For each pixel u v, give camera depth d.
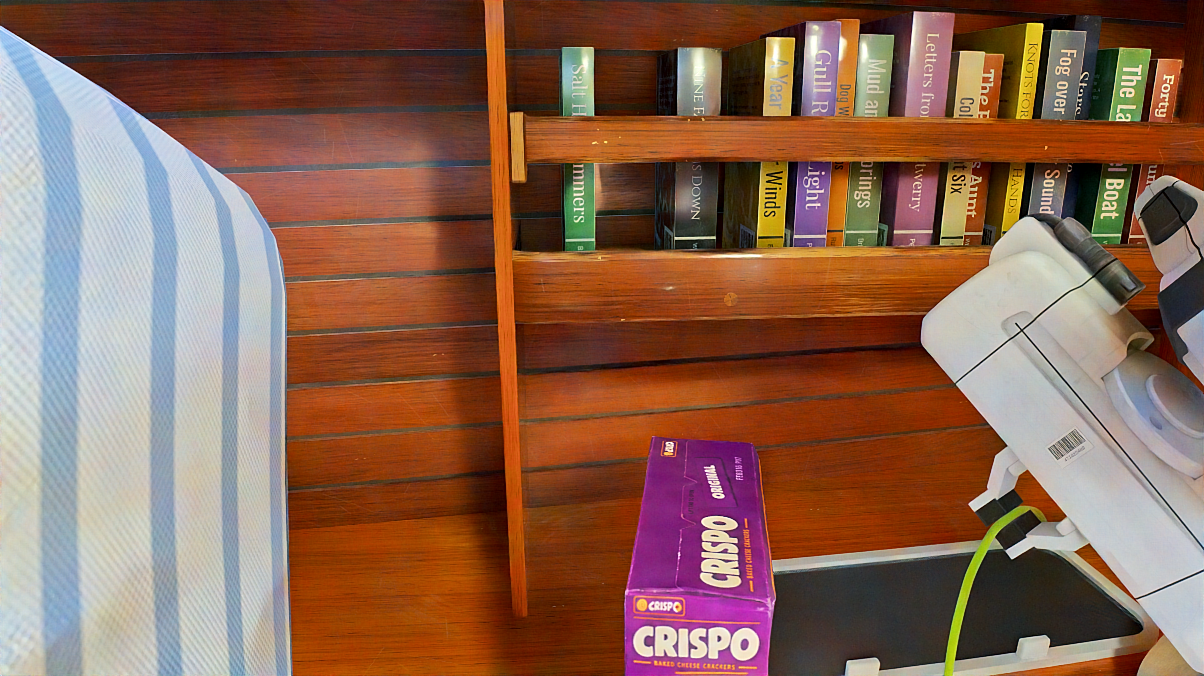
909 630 0.598
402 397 0.761
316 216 0.721
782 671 0.557
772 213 0.589
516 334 0.581
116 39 0.661
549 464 0.800
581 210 0.587
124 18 0.660
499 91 0.505
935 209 0.608
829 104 0.558
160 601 0.095
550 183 0.756
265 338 0.138
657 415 0.814
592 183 0.582
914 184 0.586
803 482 0.849
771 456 0.848
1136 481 0.308
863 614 0.619
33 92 0.077
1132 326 0.318
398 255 0.740
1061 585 0.649
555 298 0.550
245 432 0.127
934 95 0.567
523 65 0.735
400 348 0.754
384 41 0.708
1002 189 0.600
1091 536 0.328
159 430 0.098
